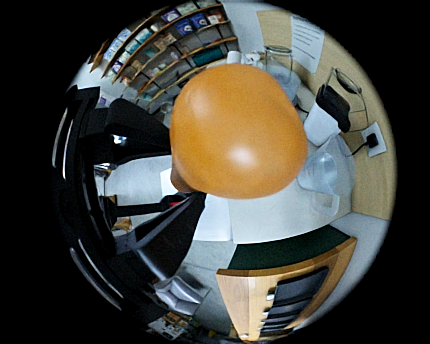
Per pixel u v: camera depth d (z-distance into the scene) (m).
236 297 0.194
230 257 1.019
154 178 1.656
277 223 0.264
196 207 0.064
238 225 0.306
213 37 0.532
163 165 1.593
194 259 1.184
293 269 0.168
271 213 0.276
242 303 0.174
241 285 0.206
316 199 0.225
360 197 0.100
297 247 0.283
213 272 1.052
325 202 0.208
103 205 0.123
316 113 0.142
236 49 0.799
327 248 0.163
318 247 0.204
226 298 0.204
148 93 1.358
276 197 0.278
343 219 0.190
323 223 0.197
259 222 0.285
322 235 0.257
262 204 0.290
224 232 0.446
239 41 0.527
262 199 0.293
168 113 1.811
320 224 0.202
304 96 0.258
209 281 1.040
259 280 0.191
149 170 1.755
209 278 1.051
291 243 0.333
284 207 0.264
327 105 0.096
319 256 0.152
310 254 0.197
